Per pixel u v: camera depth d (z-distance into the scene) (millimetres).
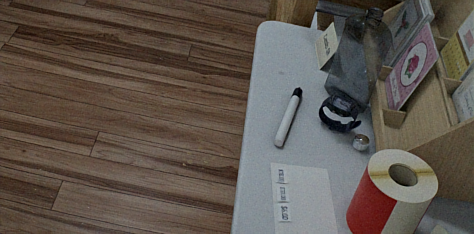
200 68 2310
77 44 2260
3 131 1824
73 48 2235
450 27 1129
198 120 2075
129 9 2527
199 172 1883
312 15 1301
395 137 1017
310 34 1259
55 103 1980
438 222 905
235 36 2537
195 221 1725
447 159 904
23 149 1786
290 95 1080
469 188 937
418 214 803
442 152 896
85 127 1925
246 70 2364
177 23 2521
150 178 1817
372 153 1002
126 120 1995
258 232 820
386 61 1159
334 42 1160
